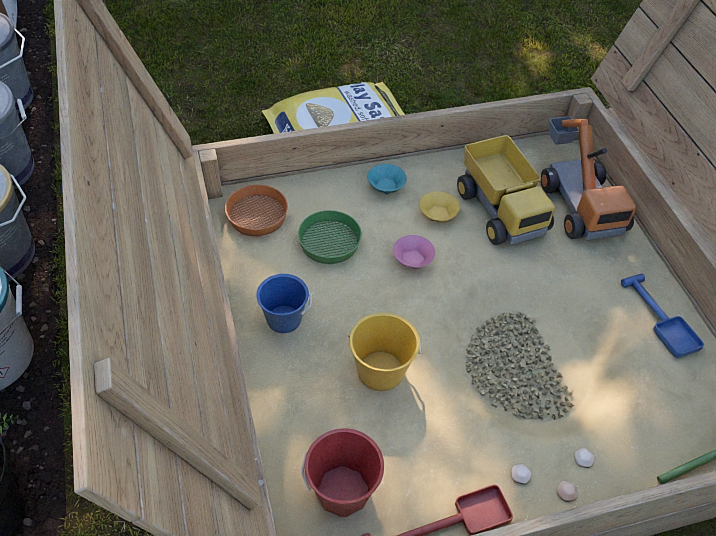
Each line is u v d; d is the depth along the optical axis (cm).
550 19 293.0
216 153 201.8
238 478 121.0
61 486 167.1
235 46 273.0
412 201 211.2
